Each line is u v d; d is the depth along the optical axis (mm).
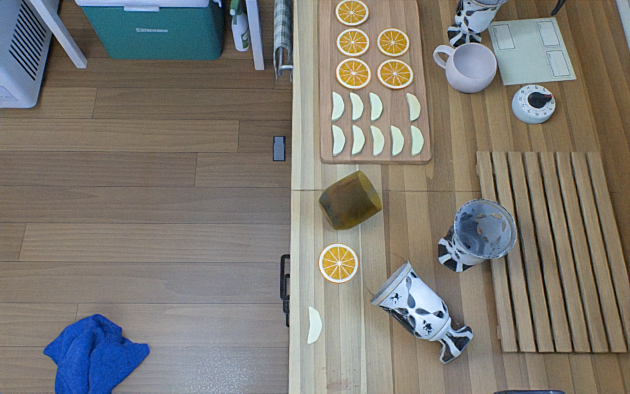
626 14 903
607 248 837
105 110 1951
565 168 884
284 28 1116
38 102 1958
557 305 798
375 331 798
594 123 940
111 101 1966
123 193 1830
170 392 1595
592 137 930
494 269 817
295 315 805
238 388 1602
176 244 1766
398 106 927
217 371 1619
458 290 824
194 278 1725
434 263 839
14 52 1765
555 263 823
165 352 1637
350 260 834
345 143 898
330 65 956
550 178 877
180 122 1938
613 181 899
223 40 2078
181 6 1750
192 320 1675
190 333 1660
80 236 1770
